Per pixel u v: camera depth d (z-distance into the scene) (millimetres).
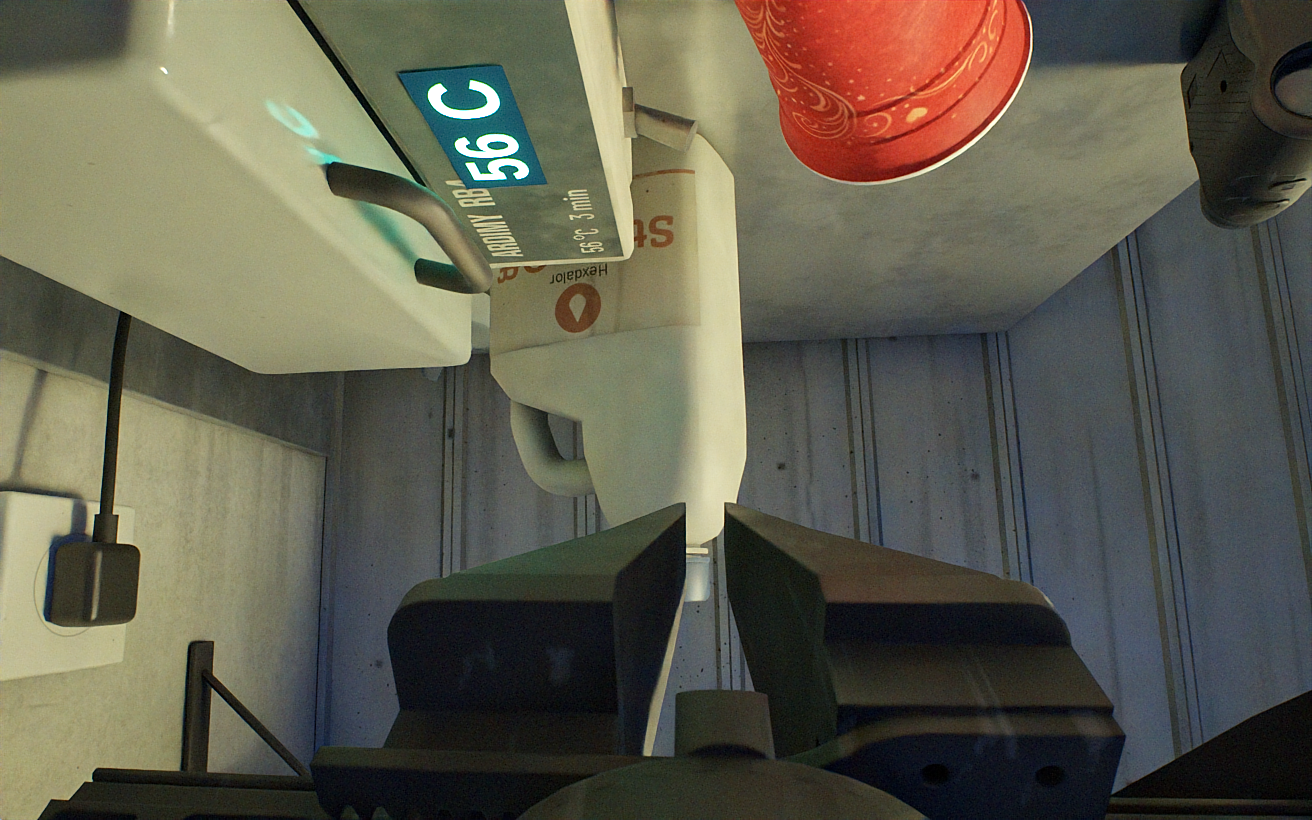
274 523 651
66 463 433
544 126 224
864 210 450
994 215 457
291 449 683
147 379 481
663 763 76
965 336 712
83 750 437
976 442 695
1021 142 378
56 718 419
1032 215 457
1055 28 297
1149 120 360
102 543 383
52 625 377
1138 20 293
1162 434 676
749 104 346
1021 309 624
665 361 342
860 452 699
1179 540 663
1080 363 697
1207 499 667
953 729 85
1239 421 675
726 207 382
